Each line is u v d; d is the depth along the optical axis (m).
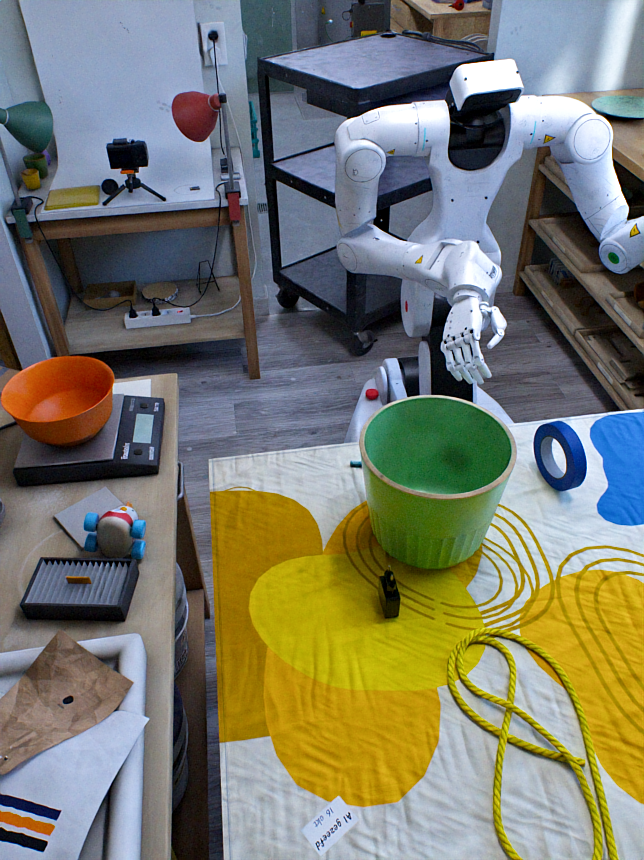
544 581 1.122
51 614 1.032
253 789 0.887
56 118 2.545
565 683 0.980
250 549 1.185
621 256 1.524
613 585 1.113
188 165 2.568
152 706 0.935
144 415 1.354
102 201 2.331
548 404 2.679
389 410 1.148
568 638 1.043
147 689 0.953
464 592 1.109
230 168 2.280
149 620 1.037
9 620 1.043
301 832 0.848
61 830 0.744
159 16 2.387
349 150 1.386
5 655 0.936
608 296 2.493
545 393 2.732
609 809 0.860
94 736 0.834
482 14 4.143
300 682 0.998
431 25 4.659
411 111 1.375
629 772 0.893
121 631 1.024
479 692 0.970
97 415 1.226
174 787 1.404
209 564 2.126
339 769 0.904
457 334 1.284
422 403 1.166
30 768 0.790
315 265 3.166
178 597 1.546
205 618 1.974
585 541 1.183
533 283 3.114
